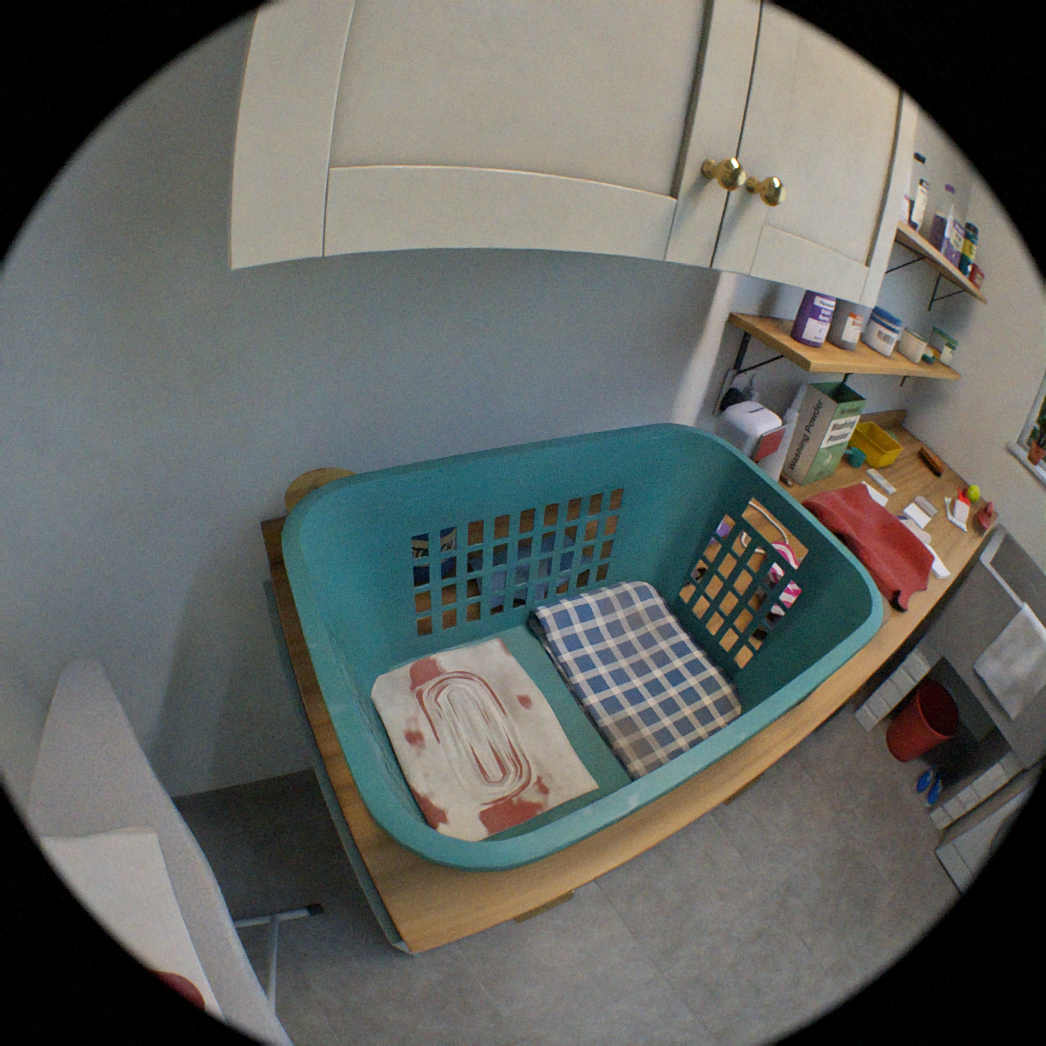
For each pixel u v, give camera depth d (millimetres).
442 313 678
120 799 444
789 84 306
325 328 611
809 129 360
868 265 539
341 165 253
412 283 628
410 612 643
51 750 446
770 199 364
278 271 530
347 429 724
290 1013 746
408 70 223
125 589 673
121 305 439
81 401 474
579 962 1016
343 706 339
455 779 560
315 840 1193
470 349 737
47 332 390
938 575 991
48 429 461
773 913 1115
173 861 412
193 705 910
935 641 1325
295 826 1210
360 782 299
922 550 973
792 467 1194
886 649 803
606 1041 806
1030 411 1212
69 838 363
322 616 401
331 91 208
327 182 252
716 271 840
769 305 961
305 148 228
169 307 480
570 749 610
